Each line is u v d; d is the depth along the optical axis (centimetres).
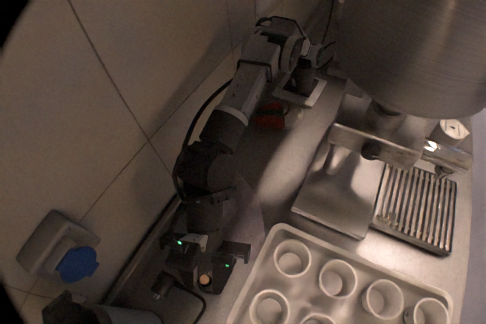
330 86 81.7
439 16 18.6
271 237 52.2
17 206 24.7
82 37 25.3
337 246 54.0
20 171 24.0
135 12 30.2
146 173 45.0
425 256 52.3
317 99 78.4
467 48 19.5
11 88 20.2
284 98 77.5
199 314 46.4
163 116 43.6
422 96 25.1
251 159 66.4
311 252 53.1
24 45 19.8
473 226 145.7
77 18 23.8
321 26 102.4
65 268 27.0
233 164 36.4
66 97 26.3
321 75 84.8
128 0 28.5
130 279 47.0
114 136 35.2
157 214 53.3
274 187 61.9
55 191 29.1
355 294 48.4
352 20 26.3
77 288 37.7
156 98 40.3
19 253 25.8
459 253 52.3
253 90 38.6
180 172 35.8
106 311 29.8
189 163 34.6
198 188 39.1
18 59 19.8
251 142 69.5
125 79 33.2
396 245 53.8
